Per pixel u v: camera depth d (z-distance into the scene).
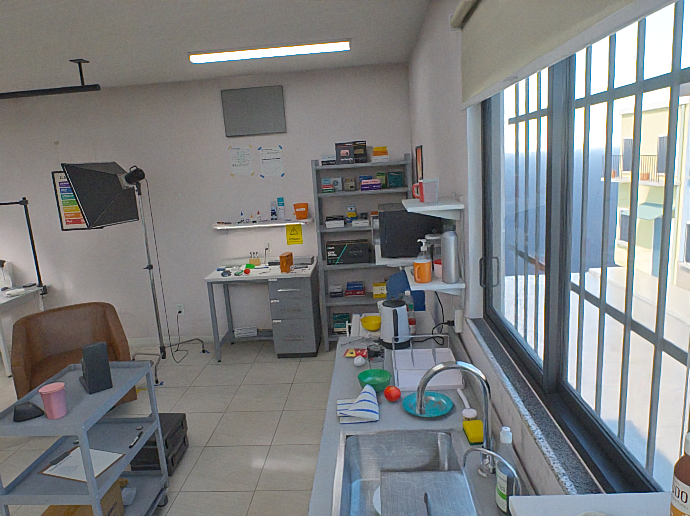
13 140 4.862
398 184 4.586
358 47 3.762
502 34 1.308
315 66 4.397
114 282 5.102
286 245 4.908
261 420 3.529
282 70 4.478
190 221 4.919
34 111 4.790
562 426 1.219
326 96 4.593
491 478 1.393
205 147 4.759
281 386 4.053
